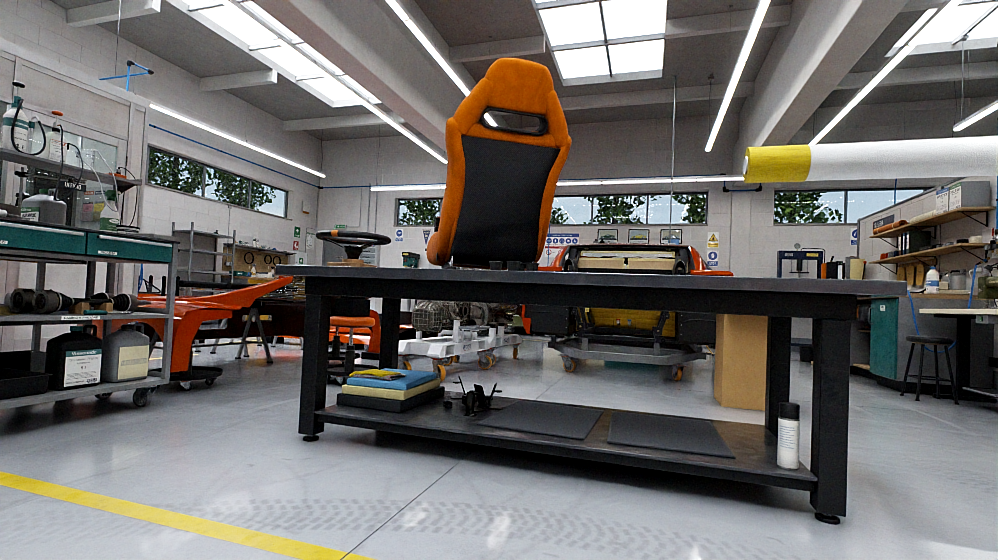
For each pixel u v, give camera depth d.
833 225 8.634
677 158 9.474
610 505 1.603
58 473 1.657
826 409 1.548
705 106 8.946
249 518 1.395
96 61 7.100
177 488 1.579
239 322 4.622
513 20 6.496
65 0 6.512
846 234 8.566
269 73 8.255
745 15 6.039
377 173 11.494
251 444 2.064
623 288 1.767
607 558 1.265
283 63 8.321
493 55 7.049
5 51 3.971
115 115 4.815
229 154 9.254
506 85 1.991
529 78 1.998
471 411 2.157
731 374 3.356
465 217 2.173
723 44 6.844
